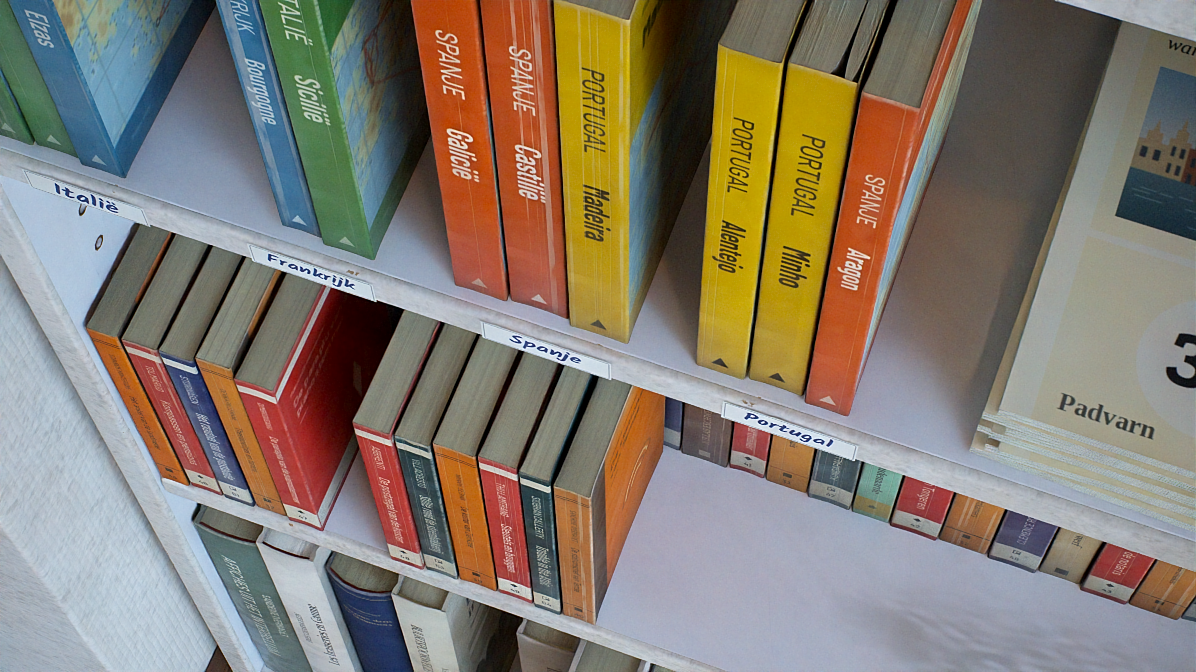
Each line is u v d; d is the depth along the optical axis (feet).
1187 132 2.501
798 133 2.005
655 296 2.562
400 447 3.104
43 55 2.417
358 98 2.329
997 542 3.508
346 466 3.627
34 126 2.612
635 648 3.526
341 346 3.367
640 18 1.981
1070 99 2.674
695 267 2.578
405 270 2.580
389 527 3.439
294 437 3.275
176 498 3.795
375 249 2.575
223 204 2.621
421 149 2.638
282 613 4.226
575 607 3.489
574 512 3.098
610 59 1.996
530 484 3.050
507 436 3.049
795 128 1.999
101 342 3.165
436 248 2.592
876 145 1.962
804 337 2.368
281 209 2.566
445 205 2.391
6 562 3.641
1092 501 2.446
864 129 1.945
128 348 3.155
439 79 2.150
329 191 2.462
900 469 2.505
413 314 3.147
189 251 3.195
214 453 3.447
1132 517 2.437
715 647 3.519
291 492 3.485
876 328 2.485
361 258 2.588
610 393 3.093
